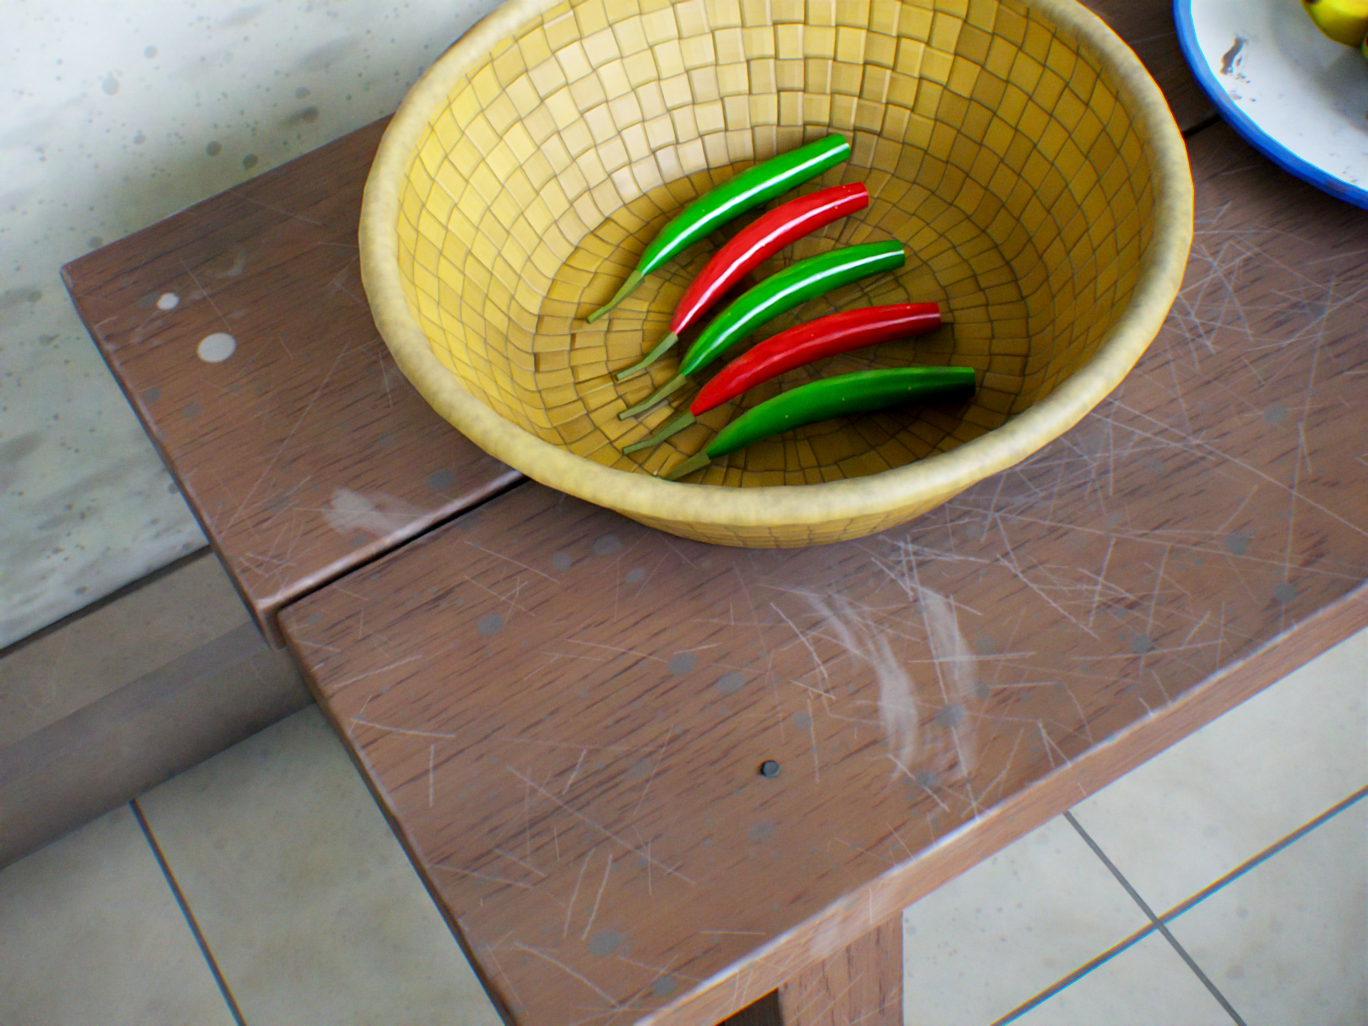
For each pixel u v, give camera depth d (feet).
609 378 2.338
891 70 2.461
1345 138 2.408
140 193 2.947
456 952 3.530
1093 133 2.286
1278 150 2.382
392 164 2.242
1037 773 2.000
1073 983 3.394
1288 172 2.455
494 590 2.192
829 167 2.474
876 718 2.054
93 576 3.391
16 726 3.486
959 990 3.405
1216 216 2.423
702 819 2.003
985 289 2.366
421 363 2.059
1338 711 3.655
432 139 2.319
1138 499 2.186
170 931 3.605
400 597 2.198
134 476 3.295
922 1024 3.376
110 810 3.758
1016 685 2.062
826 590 2.153
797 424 2.243
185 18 2.799
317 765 3.783
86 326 2.567
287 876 3.649
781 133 2.523
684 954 1.920
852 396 2.237
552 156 2.449
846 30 2.466
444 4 3.009
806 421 2.243
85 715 3.558
